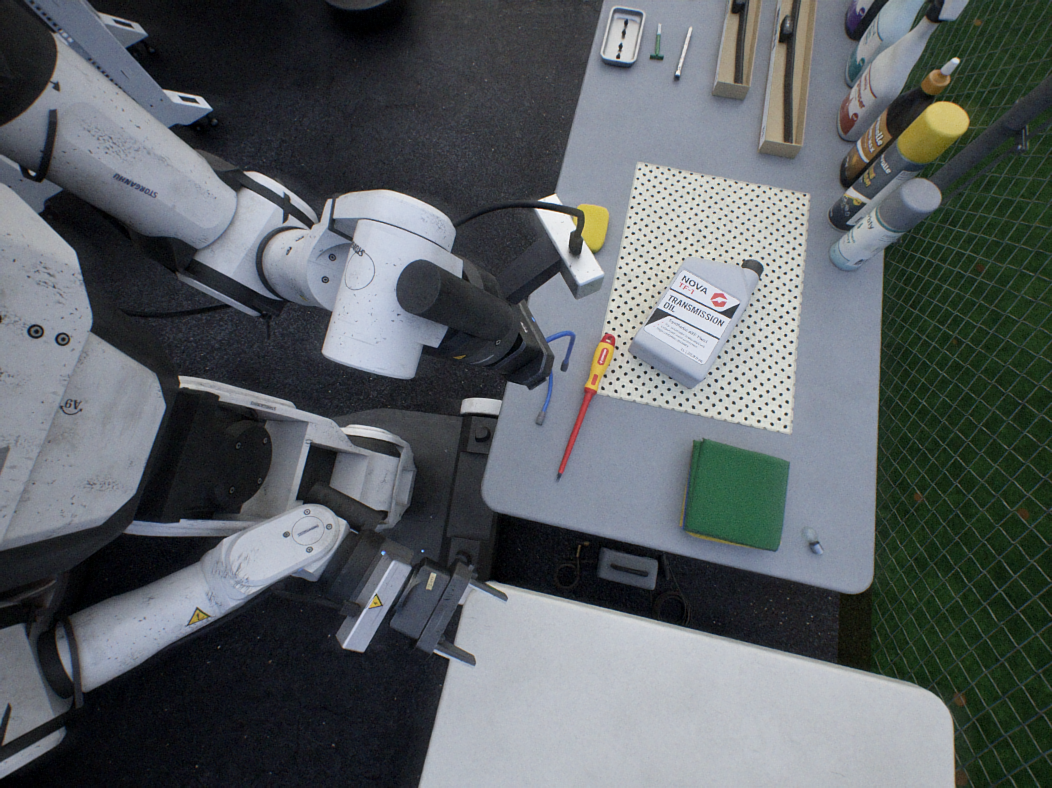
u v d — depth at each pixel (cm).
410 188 176.3
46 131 29.9
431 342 32.9
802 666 68.4
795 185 90.4
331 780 126.5
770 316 83.0
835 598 139.4
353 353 29.3
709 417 78.1
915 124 68.0
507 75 190.9
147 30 195.2
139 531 47.2
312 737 129.1
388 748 128.5
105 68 147.5
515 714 66.5
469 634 69.2
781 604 138.8
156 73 189.4
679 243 86.7
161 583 45.5
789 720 66.6
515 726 66.1
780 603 138.9
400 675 133.1
